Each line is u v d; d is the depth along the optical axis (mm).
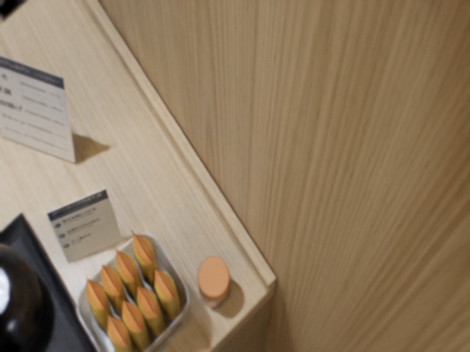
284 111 645
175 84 951
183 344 1006
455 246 487
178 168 1063
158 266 971
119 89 1092
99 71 1099
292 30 541
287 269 934
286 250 889
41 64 1102
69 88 1093
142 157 1067
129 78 1095
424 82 416
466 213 451
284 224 837
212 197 1030
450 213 469
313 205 709
